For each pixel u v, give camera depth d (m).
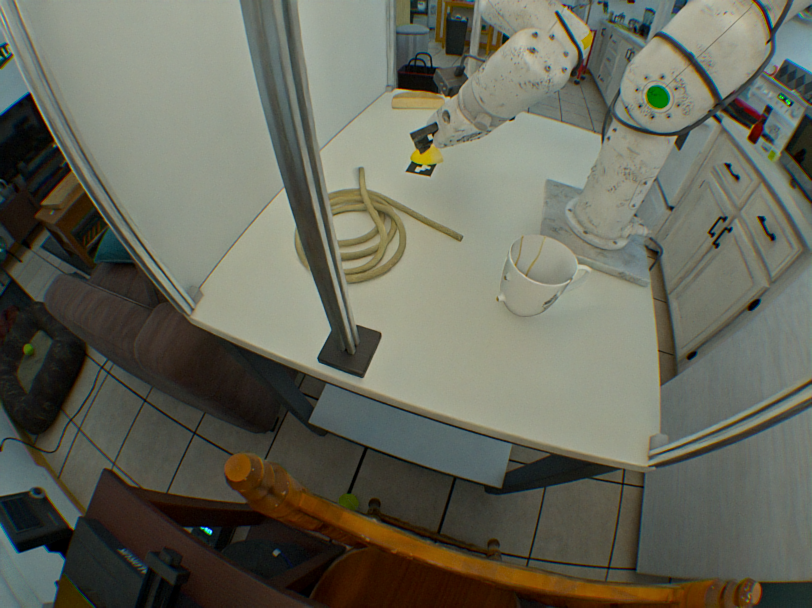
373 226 0.515
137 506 0.308
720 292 0.926
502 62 0.276
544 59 0.253
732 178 0.884
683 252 1.235
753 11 0.113
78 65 0.153
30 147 1.393
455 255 0.484
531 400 0.364
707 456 0.654
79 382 1.101
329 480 0.999
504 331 0.415
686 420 0.814
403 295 0.442
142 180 0.292
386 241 0.472
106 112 0.210
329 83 0.582
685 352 1.074
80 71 0.159
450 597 0.488
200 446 1.025
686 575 0.521
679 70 0.205
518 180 0.601
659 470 0.852
